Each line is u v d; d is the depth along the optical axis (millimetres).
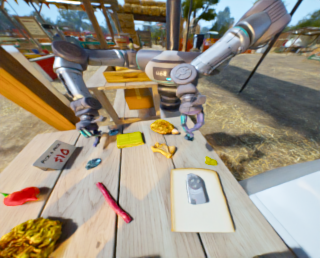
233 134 1295
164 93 622
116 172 282
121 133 398
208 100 2010
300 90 2606
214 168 300
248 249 185
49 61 2671
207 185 250
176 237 193
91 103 337
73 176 271
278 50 12105
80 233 193
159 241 189
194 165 305
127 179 269
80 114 319
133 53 466
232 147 1135
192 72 224
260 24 199
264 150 1117
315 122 1550
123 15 7113
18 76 389
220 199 230
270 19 205
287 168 509
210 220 203
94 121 317
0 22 12852
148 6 7104
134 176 276
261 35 215
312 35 13292
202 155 333
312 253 184
